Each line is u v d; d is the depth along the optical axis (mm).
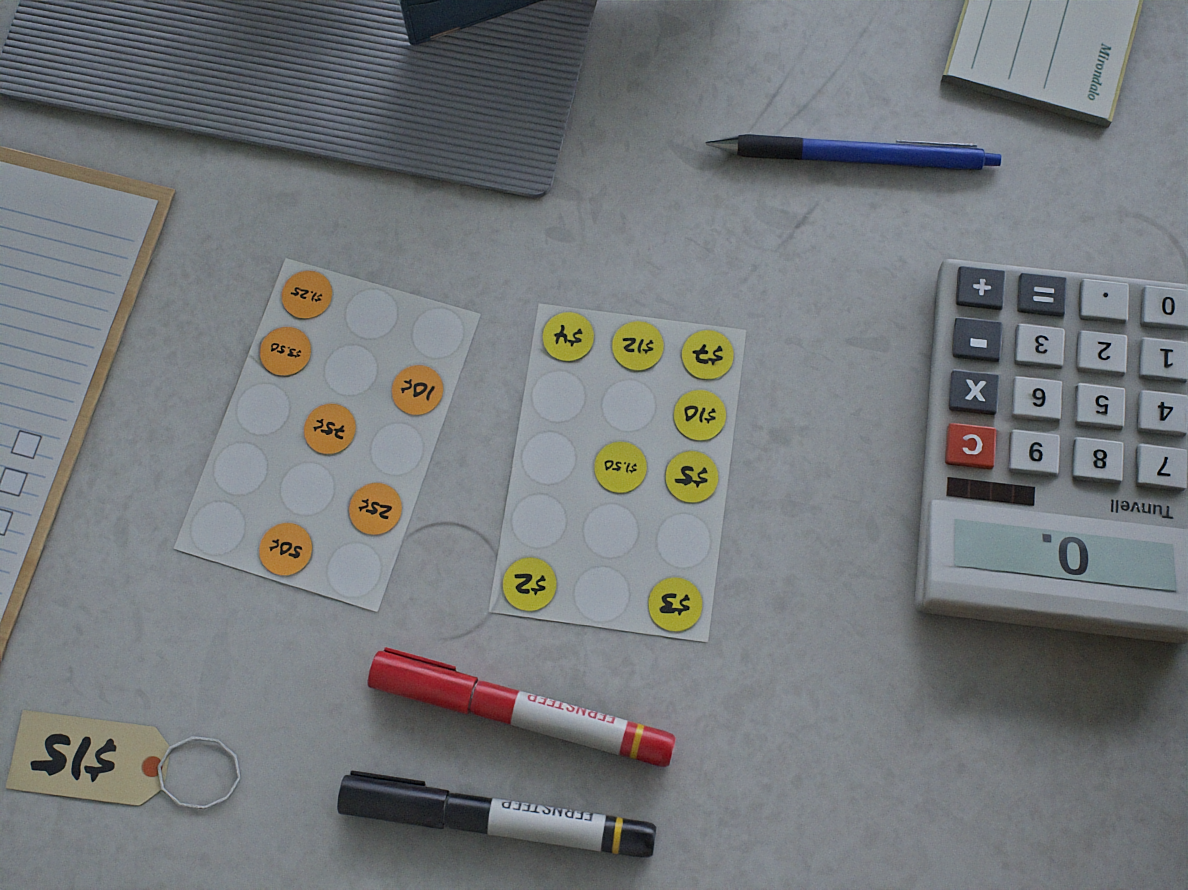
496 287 817
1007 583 740
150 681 765
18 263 824
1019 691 753
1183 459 762
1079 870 730
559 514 782
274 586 776
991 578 741
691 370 801
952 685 755
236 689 762
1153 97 838
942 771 744
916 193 826
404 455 793
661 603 768
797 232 822
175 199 836
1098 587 740
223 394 805
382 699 759
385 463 792
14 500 788
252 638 769
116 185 835
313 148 837
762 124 839
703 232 823
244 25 858
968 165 823
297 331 812
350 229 828
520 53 849
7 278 821
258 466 793
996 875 730
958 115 838
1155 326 785
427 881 735
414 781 740
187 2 863
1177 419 768
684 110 843
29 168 839
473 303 815
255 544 782
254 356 809
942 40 851
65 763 754
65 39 859
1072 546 750
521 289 817
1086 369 777
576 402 798
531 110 840
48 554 783
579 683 759
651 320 810
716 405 795
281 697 761
